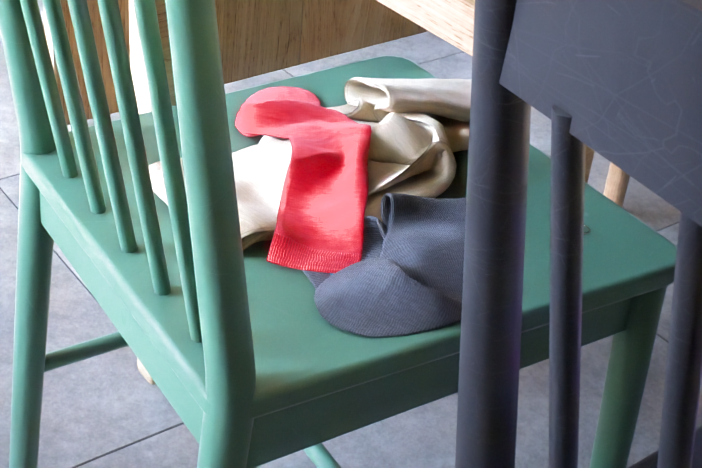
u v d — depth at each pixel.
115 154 0.977
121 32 0.852
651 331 1.075
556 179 0.533
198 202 0.787
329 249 1.032
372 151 1.135
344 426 0.953
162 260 0.962
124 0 1.442
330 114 1.200
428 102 1.189
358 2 1.643
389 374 0.936
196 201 0.787
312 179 1.087
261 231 1.028
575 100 0.510
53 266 1.771
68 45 0.991
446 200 1.089
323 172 1.092
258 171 1.119
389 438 1.497
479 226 0.599
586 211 1.107
